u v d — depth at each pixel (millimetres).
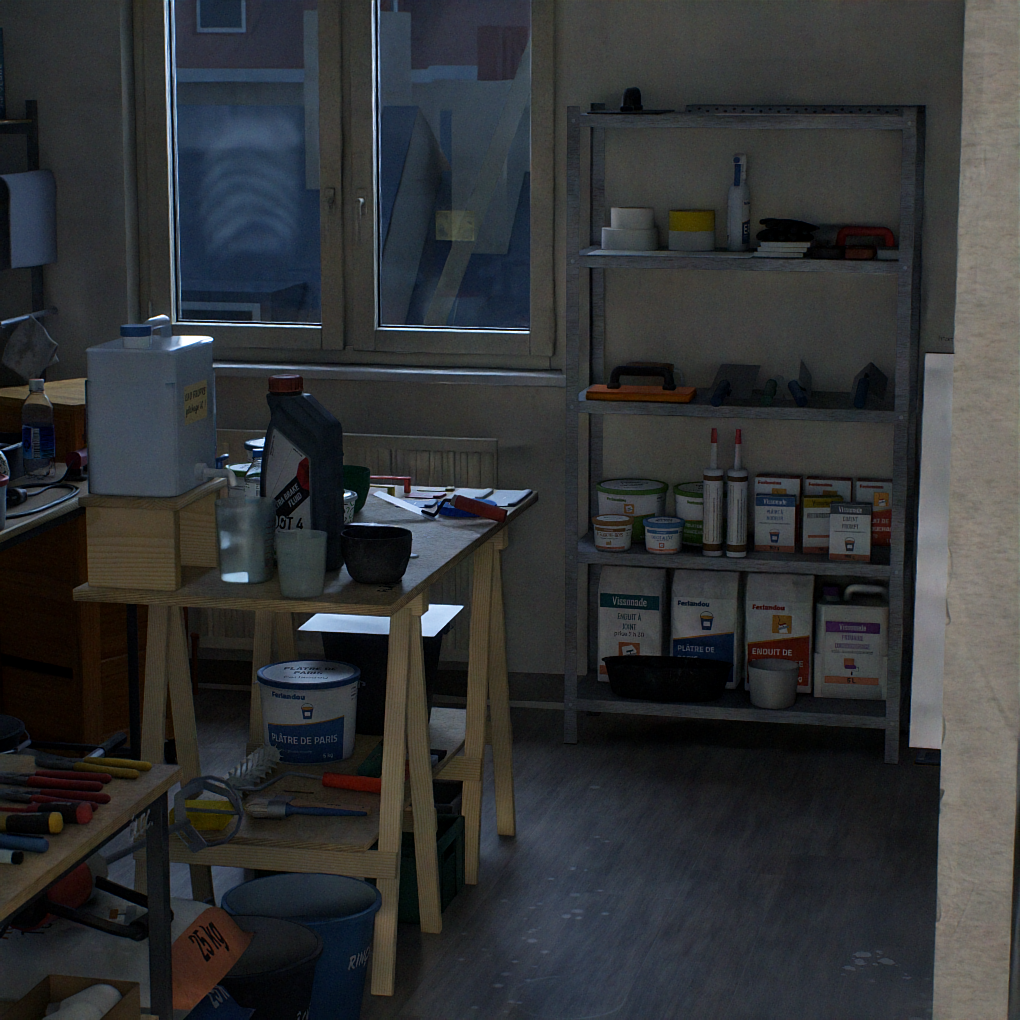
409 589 4653
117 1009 3446
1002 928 3283
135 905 3905
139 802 3361
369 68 6725
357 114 6755
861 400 6190
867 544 6286
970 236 3136
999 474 3180
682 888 5408
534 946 5062
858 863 5572
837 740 6552
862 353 6501
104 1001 3472
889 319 6470
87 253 6931
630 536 6436
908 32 6333
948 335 6443
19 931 3794
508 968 4942
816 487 6493
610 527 6400
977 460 3183
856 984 4858
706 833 5783
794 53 6405
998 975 3295
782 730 6647
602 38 6508
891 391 6501
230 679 7058
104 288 6938
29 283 6985
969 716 3243
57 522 5407
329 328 6878
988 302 3145
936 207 6393
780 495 6407
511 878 5473
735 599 6534
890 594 6255
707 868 5539
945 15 6305
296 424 4760
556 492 6750
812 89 6411
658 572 6599
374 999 4782
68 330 6984
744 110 6309
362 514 5389
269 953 4441
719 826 5835
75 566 6026
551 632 6823
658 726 6685
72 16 6820
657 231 6457
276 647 6895
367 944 4614
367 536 4781
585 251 6390
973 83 3103
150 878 3517
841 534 6296
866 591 6483
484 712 5429
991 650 3222
